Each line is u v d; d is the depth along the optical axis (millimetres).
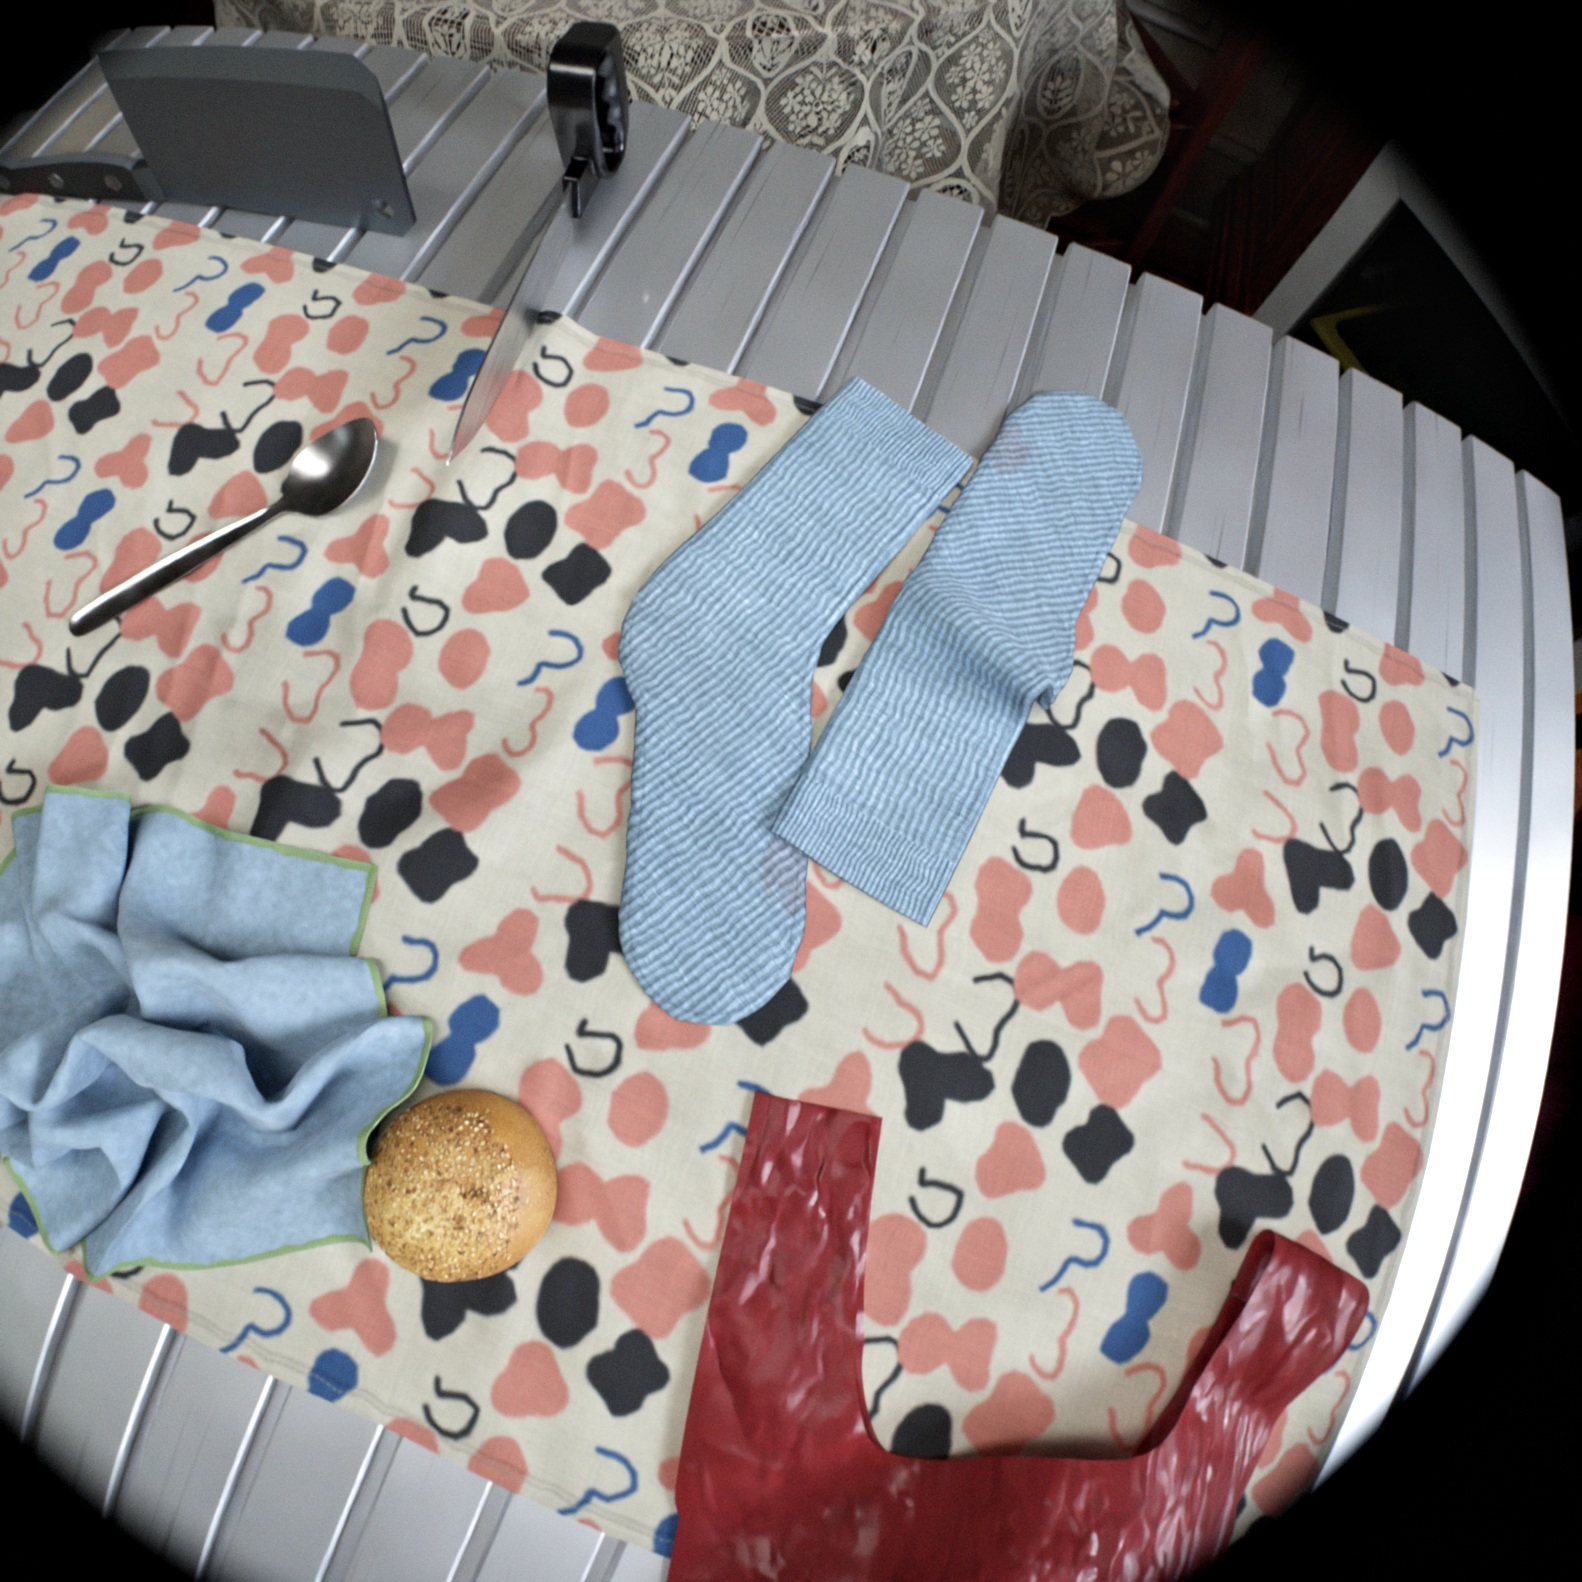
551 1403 306
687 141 504
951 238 474
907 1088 344
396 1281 316
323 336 436
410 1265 293
